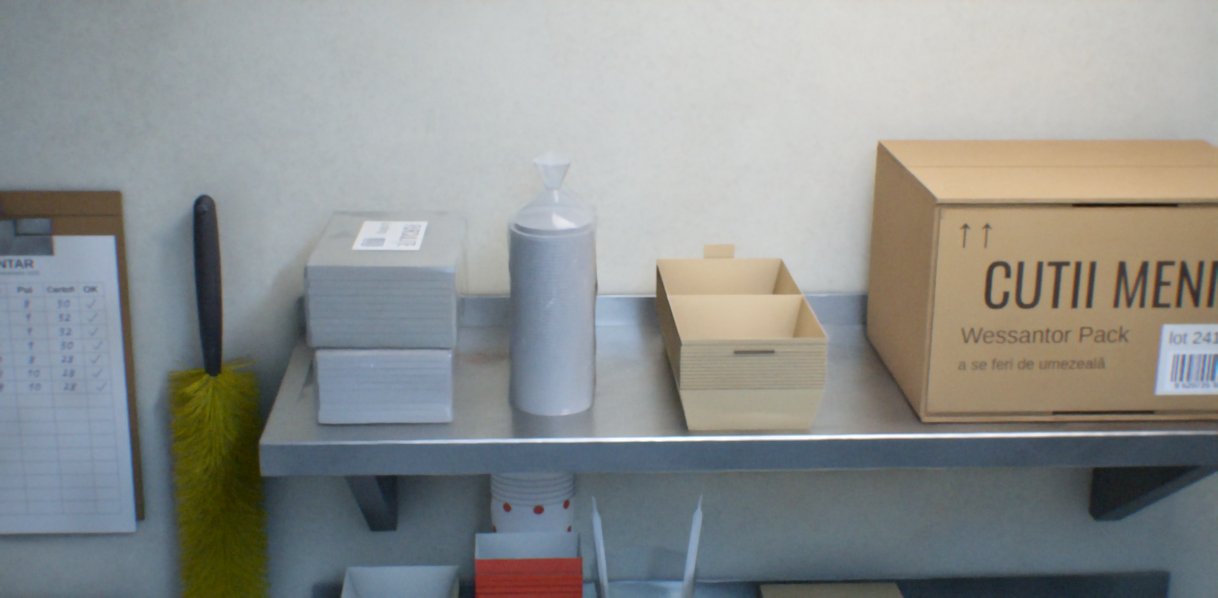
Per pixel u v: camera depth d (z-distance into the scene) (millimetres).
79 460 1603
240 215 1550
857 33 1532
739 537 1675
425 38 1512
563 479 1516
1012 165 1420
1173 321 1347
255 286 1571
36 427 1591
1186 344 1354
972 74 1549
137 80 1509
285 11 1498
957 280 1327
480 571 1409
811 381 1326
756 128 1553
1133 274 1334
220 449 1551
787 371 1323
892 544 1686
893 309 1455
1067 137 1572
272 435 1322
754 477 1656
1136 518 1693
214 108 1520
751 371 1321
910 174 1395
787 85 1543
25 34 1491
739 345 1315
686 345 1313
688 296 1420
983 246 1320
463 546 1661
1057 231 1320
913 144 1498
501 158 1548
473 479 1640
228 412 1546
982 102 1558
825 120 1554
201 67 1508
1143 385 1362
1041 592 1705
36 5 1484
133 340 1580
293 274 1570
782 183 1570
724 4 1518
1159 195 1323
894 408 1394
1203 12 1544
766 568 1686
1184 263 1333
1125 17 1542
